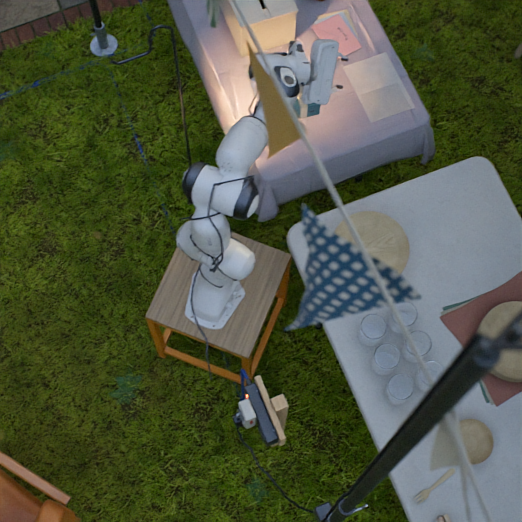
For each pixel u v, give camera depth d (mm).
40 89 4106
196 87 4117
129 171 3984
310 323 1246
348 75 3307
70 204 3930
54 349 3725
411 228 3124
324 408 3649
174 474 3574
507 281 3069
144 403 3662
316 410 3666
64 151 4001
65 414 3640
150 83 4119
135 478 3559
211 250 2750
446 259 3090
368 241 3043
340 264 1147
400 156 3385
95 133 4041
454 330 3008
